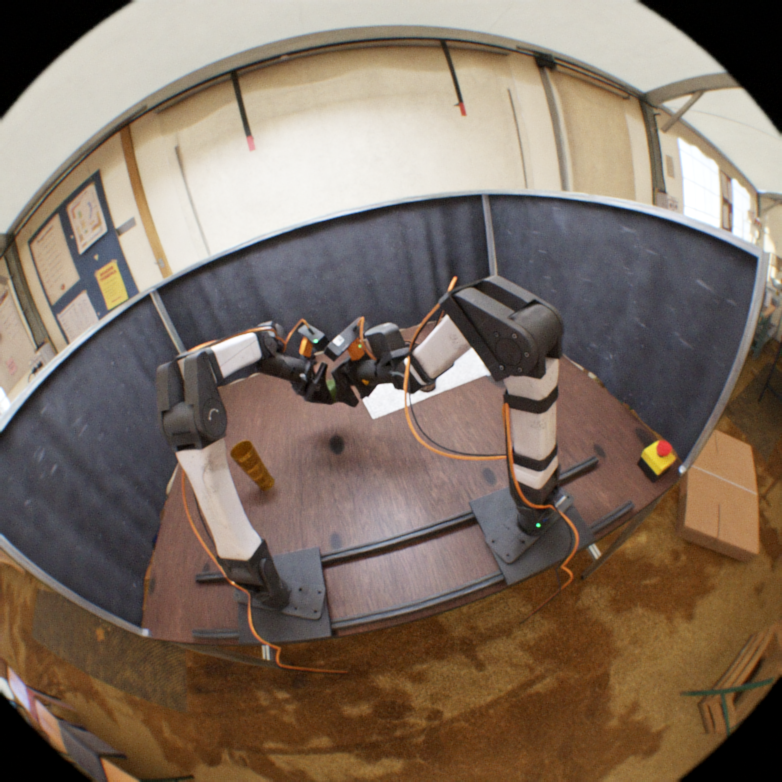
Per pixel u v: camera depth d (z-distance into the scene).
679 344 0.453
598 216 0.549
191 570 0.567
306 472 0.769
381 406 0.915
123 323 0.741
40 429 0.351
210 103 0.609
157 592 0.514
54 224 0.599
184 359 0.375
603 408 0.713
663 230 0.375
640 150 0.897
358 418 0.898
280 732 0.659
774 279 1.139
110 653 0.825
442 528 0.557
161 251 0.935
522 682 0.732
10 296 0.631
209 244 1.006
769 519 0.584
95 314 0.974
